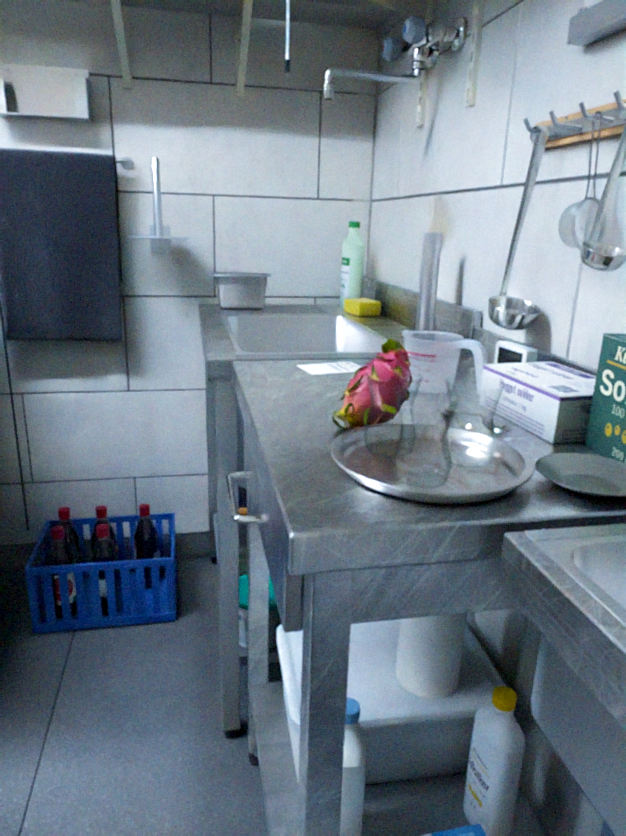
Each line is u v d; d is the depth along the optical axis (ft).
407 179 5.302
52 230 5.585
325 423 2.606
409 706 3.413
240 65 5.463
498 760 3.014
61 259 5.666
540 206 3.335
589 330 2.960
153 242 6.053
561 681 1.563
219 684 5.240
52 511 6.694
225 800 4.190
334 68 4.315
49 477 6.574
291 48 5.785
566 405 2.390
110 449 6.609
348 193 6.281
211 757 4.523
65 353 6.222
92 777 4.334
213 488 6.778
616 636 1.282
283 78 5.849
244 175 6.041
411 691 3.503
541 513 1.831
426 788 3.494
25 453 6.448
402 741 3.434
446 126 4.485
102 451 6.599
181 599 6.402
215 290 6.331
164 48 5.588
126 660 5.494
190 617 6.115
